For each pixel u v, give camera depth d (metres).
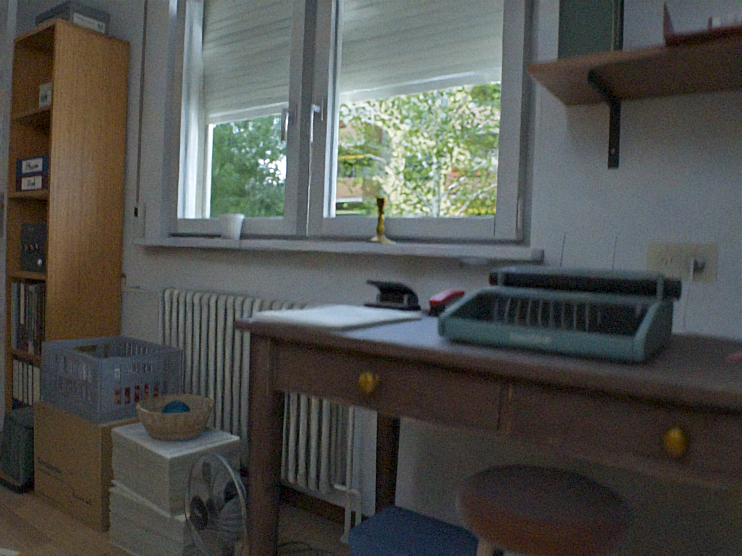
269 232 2.021
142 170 2.456
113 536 1.630
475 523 0.947
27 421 1.986
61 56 2.240
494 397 0.841
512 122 1.503
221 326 1.993
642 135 1.311
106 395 1.693
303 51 1.927
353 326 1.036
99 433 1.666
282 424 1.134
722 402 0.638
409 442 1.685
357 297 1.791
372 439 1.762
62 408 1.814
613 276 0.998
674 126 1.272
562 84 1.229
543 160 1.449
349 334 0.965
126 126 2.529
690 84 1.174
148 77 2.432
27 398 2.415
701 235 1.243
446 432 1.614
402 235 1.704
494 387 0.841
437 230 1.636
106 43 2.395
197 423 1.587
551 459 1.441
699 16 1.236
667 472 0.707
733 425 0.663
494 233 1.539
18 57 2.461
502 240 1.588
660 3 1.283
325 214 1.889
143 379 1.792
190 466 1.375
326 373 1.025
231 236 2.028
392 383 0.944
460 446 1.589
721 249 1.220
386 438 1.490
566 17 1.227
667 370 0.738
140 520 1.548
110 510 1.703
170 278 2.343
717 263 1.225
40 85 2.550
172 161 2.345
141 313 2.466
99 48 2.371
